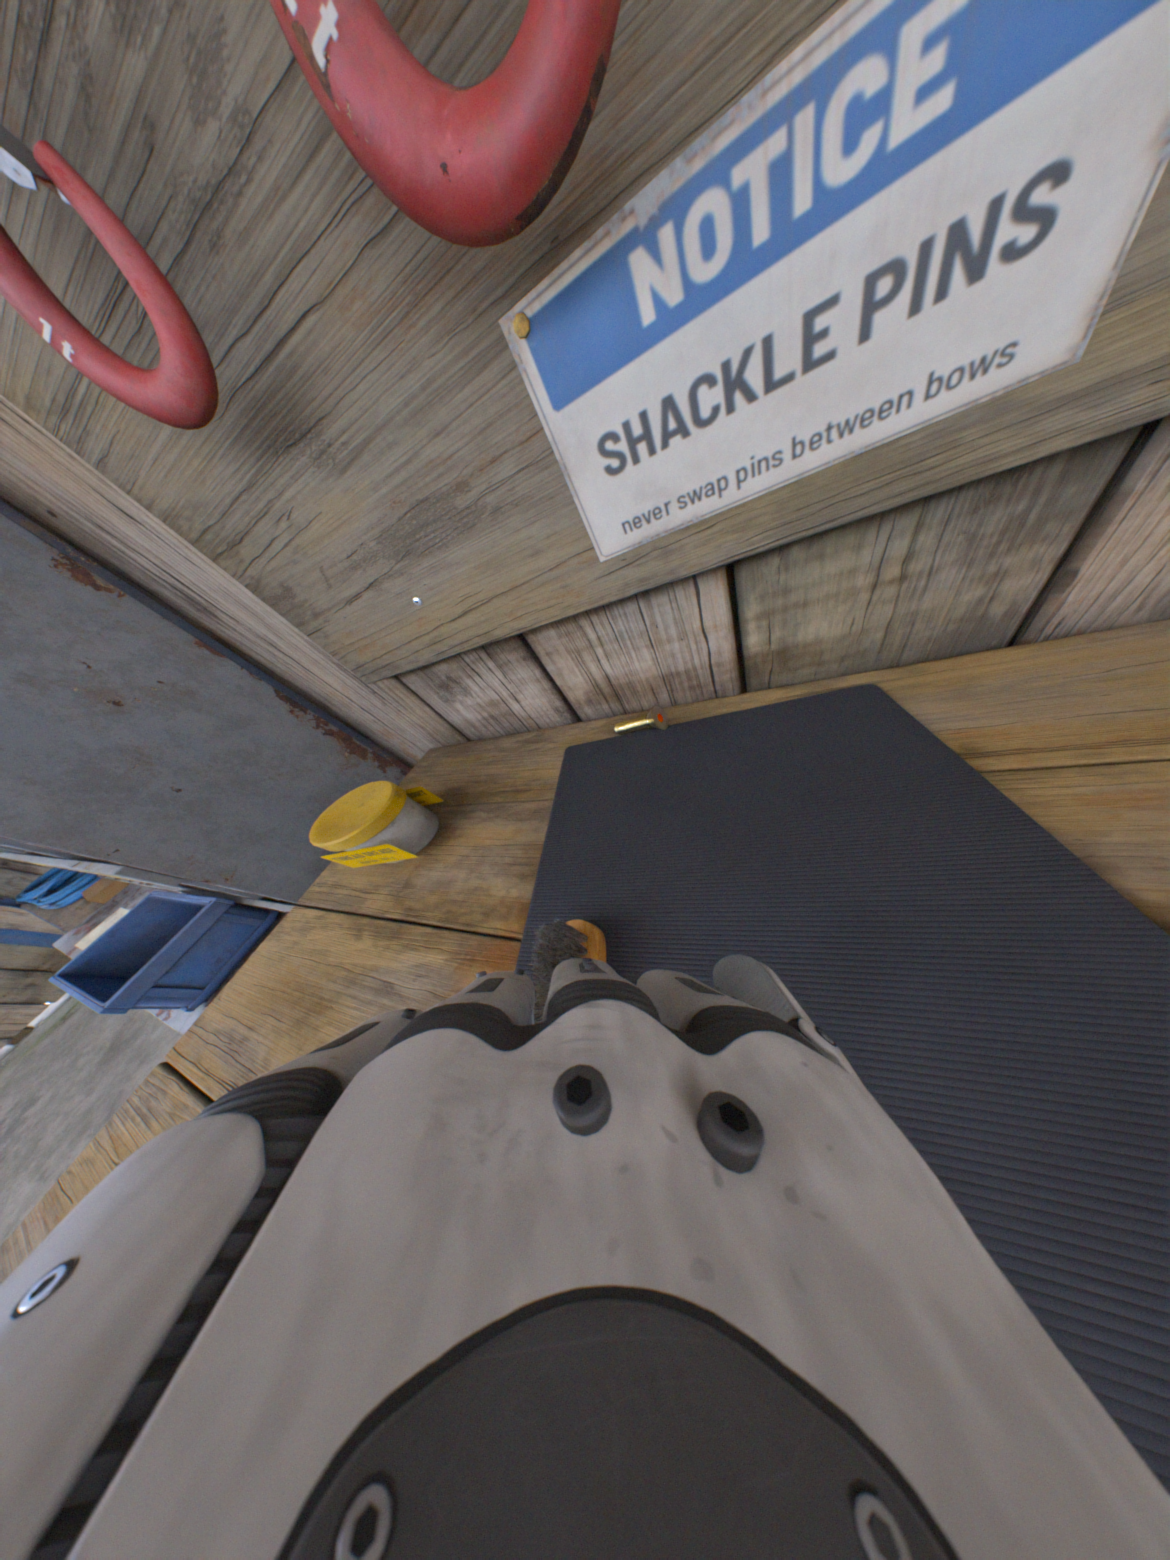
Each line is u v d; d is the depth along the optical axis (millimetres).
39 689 289
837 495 184
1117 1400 76
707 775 259
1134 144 103
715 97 107
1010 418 152
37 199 145
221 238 145
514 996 62
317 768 469
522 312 148
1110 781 163
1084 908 133
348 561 264
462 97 96
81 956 609
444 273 144
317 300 156
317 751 472
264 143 126
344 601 297
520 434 184
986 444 159
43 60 120
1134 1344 79
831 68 101
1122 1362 78
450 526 230
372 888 315
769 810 217
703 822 229
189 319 145
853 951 150
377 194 131
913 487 176
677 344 149
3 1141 1333
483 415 180
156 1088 240
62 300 169
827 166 113
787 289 133
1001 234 117
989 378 143
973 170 110
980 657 249
